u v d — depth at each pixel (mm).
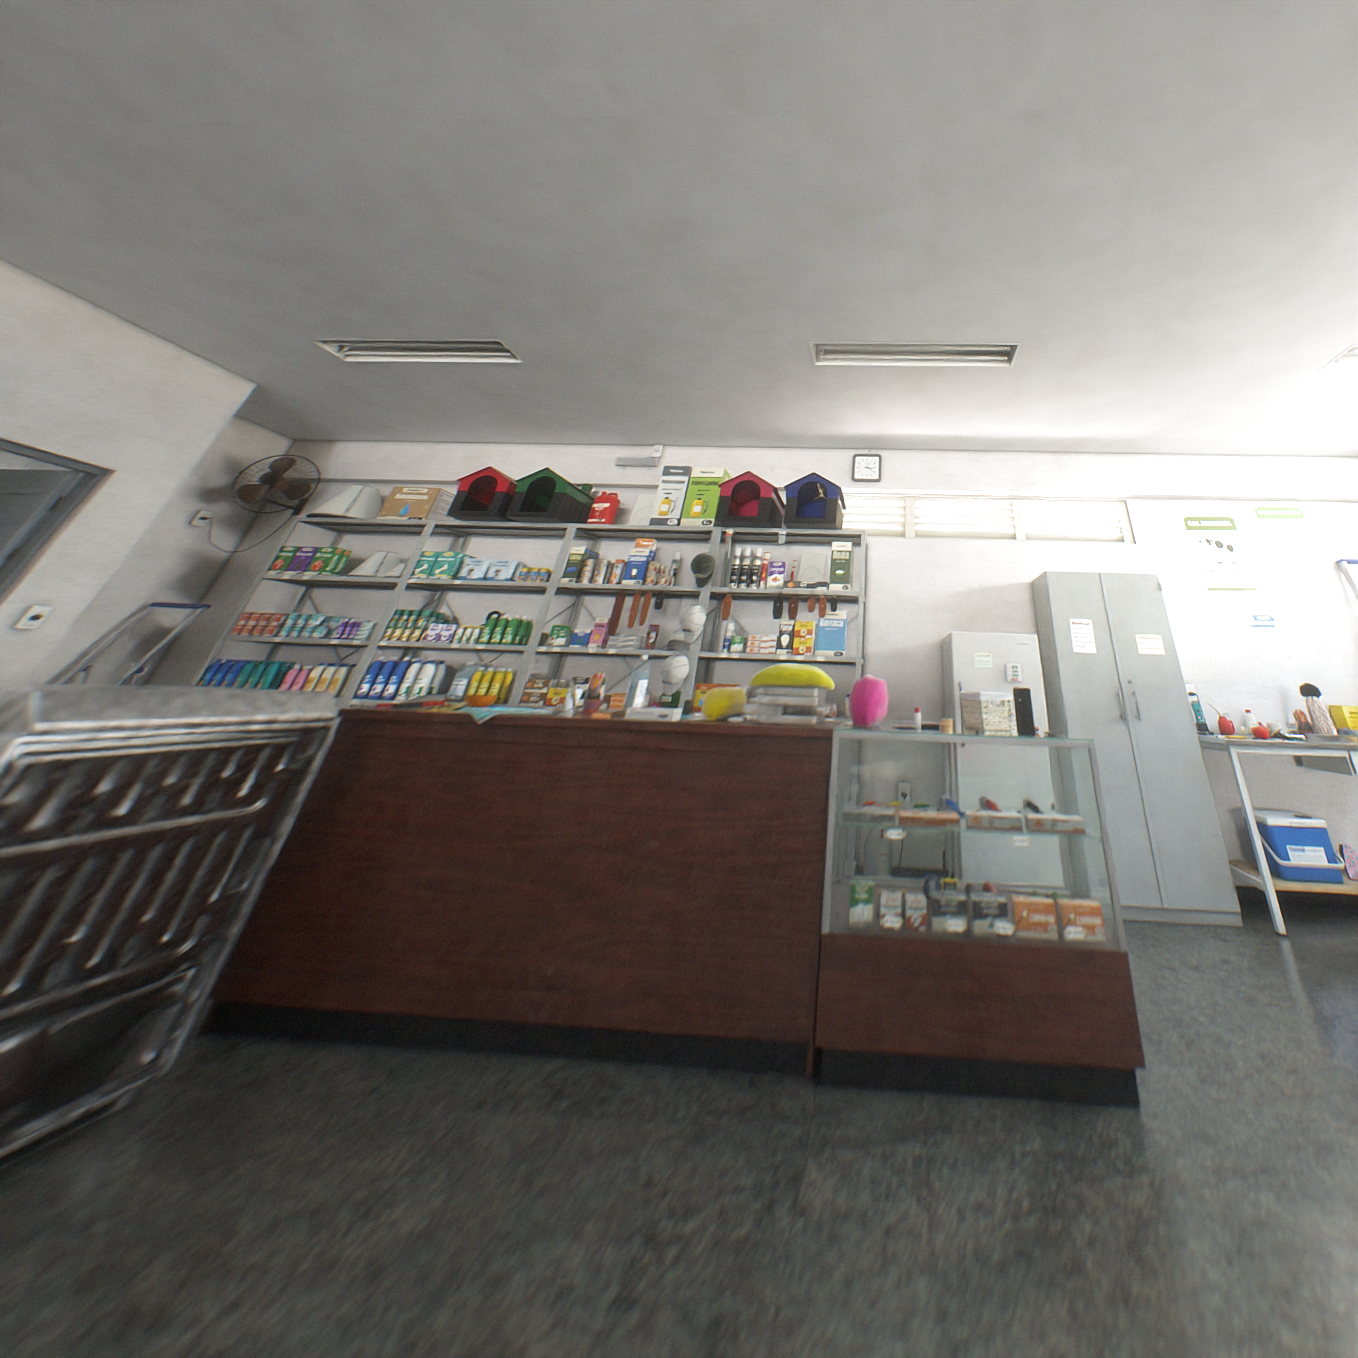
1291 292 2618
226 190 2280
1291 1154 1321
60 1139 1233
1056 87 1778
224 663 3513
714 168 2101
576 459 4530
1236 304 2710
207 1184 1140
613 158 2076
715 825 1803
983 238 2376
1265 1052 1707
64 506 3000
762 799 1836
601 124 1951
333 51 1753
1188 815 2893
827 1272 1013
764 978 1605
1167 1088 1531
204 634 3973
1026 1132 1357
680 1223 1095
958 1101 1452
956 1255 1053
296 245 2561
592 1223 1088
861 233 2374
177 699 1454
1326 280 2536
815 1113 1392
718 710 2096
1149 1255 1067
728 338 3125
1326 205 2159
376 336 3230
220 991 1625
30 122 2023
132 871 1341
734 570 3712
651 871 1745
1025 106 1839
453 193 2253
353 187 2243
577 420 4179
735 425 4164
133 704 1366
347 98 1895
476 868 1765
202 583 4113
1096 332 2955
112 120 2004
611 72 1783
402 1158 1218
